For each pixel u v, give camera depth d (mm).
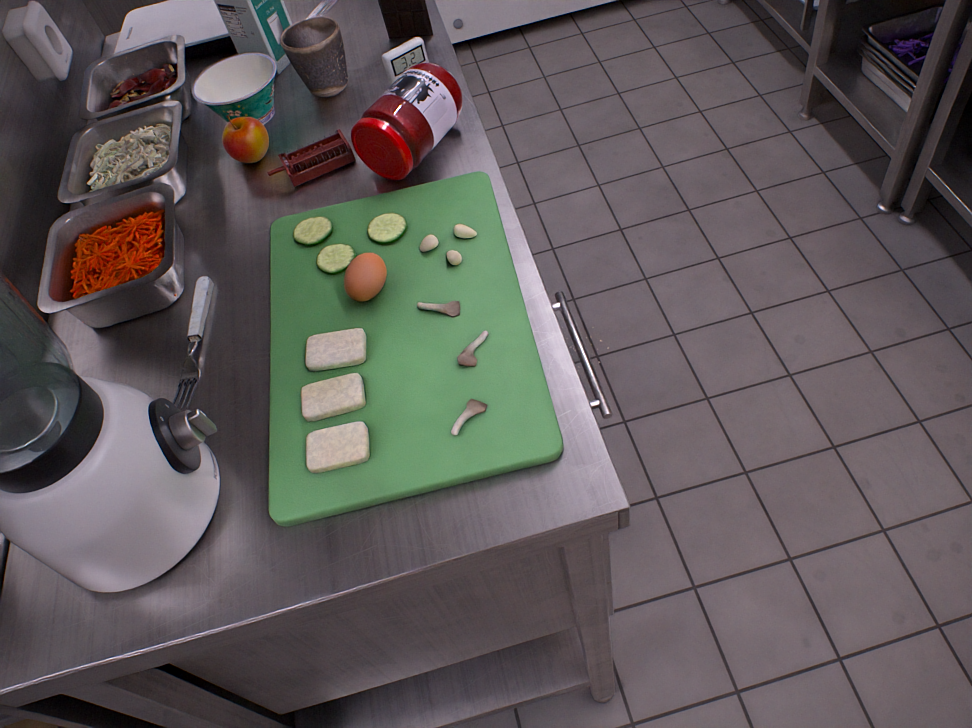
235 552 659
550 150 2258
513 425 677
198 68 1167
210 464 682
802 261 1863
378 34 1147
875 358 1669
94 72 1090
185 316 842
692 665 1347
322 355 744
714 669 1337
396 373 732
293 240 870
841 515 1470
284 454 694
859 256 1848
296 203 933
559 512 637
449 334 753
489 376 714
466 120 986
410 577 633
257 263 877
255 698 964
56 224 874
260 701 980
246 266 877
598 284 1914
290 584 634
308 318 793
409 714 1187
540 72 2505
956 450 1514
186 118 1076
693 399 1671
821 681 1300
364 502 655
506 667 1208
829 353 1694
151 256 830
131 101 1046
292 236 874
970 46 1476
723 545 1467
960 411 1564
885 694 1272
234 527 673
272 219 921
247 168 990
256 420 741
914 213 1907
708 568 1445
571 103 2381
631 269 1928
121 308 825
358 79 1080
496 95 2463
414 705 1194
